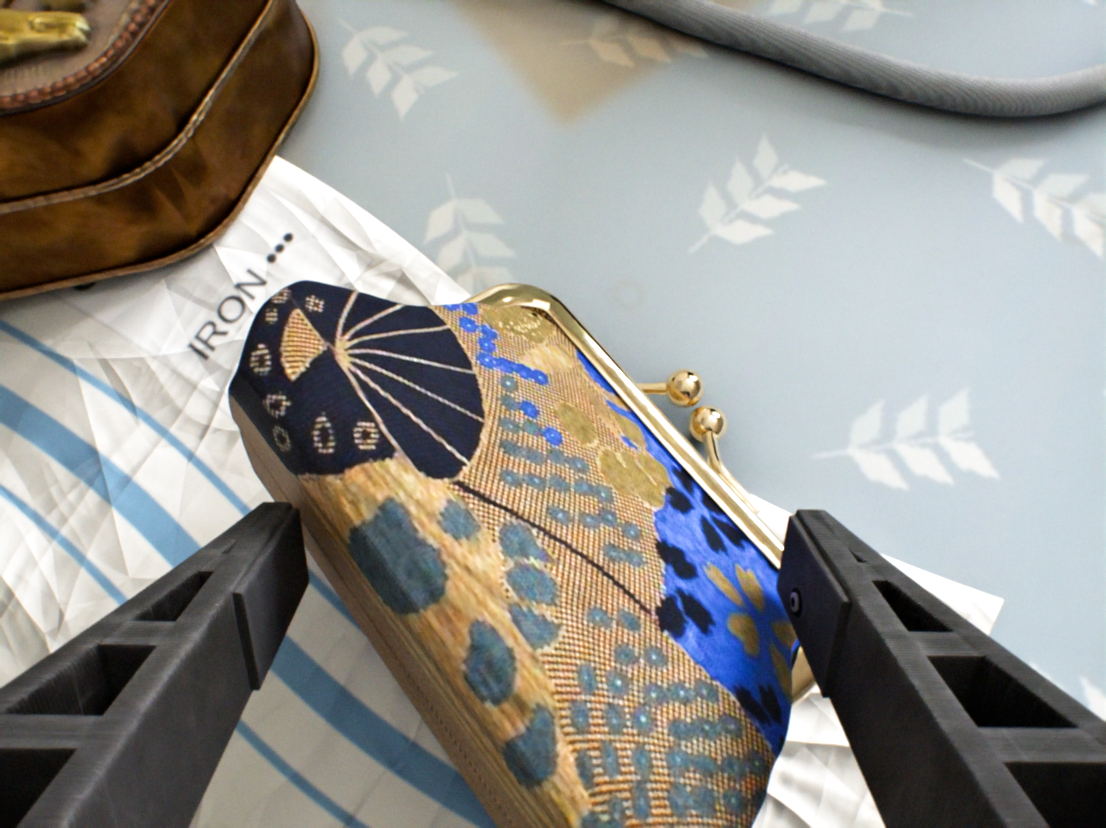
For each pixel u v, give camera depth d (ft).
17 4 0.368
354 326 0.325
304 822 0.366
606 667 0.272
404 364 0.322
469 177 0.489
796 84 0.508
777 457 0.427
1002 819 0.176
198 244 0.452
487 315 0.376
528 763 0.251
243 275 0.459
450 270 0.468
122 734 0.197
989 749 0.196
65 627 0.395
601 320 0.455
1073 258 0.464
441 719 0.302
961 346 0.446
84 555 0.408
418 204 0.483
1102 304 0.454
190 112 0.405
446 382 0.326
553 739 0.253
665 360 0.446
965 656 0.233
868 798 0.363
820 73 0.502
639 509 0.331
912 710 0.218
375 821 0.365
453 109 0.506
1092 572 0.404
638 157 0.492
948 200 0.478
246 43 0.425
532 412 0.339
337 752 0.376
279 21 0.453
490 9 0.533
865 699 0.250
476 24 0.529
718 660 0.296
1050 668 0.389
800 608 0.304
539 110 0.505
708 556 0.335
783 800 0.363
